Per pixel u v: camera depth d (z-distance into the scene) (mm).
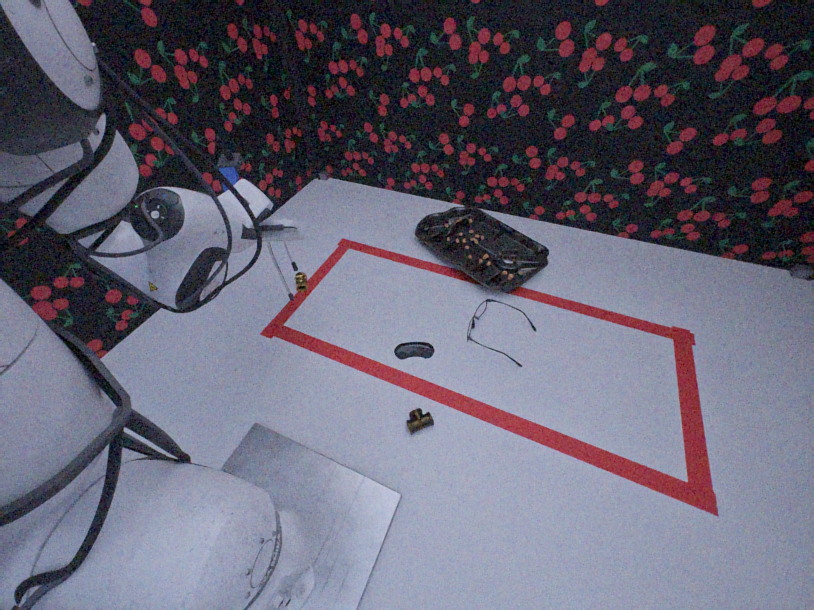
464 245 1018
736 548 523
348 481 588
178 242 432
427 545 537
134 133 730
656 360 742
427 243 970
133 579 208
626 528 544
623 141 847
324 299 897
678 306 840
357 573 505
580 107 832
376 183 1255
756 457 607
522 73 830
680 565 512
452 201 1176
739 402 674
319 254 1021
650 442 629
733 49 667
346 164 1248
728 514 552
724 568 508
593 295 874
